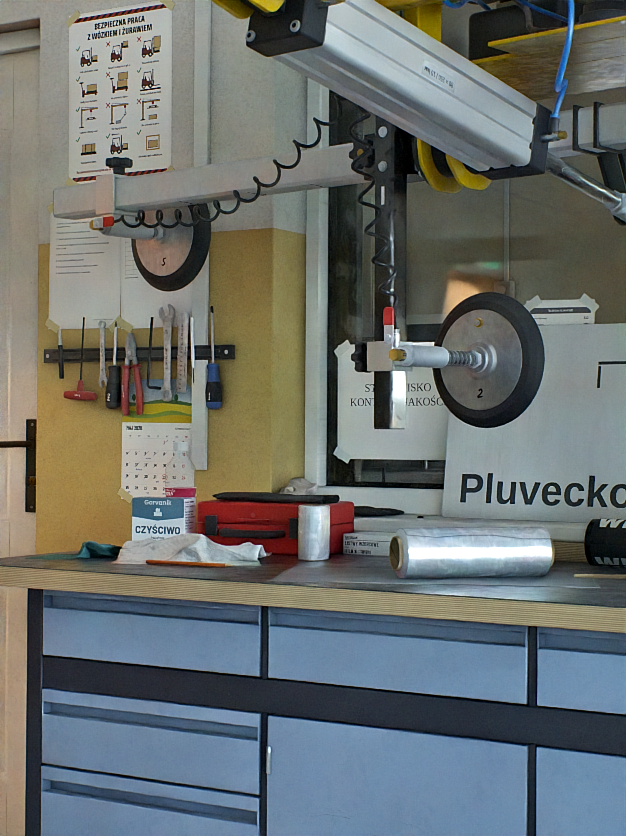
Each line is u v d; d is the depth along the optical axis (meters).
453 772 2.382
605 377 3.135
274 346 3.375
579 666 2.281
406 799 2.422
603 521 2.858
